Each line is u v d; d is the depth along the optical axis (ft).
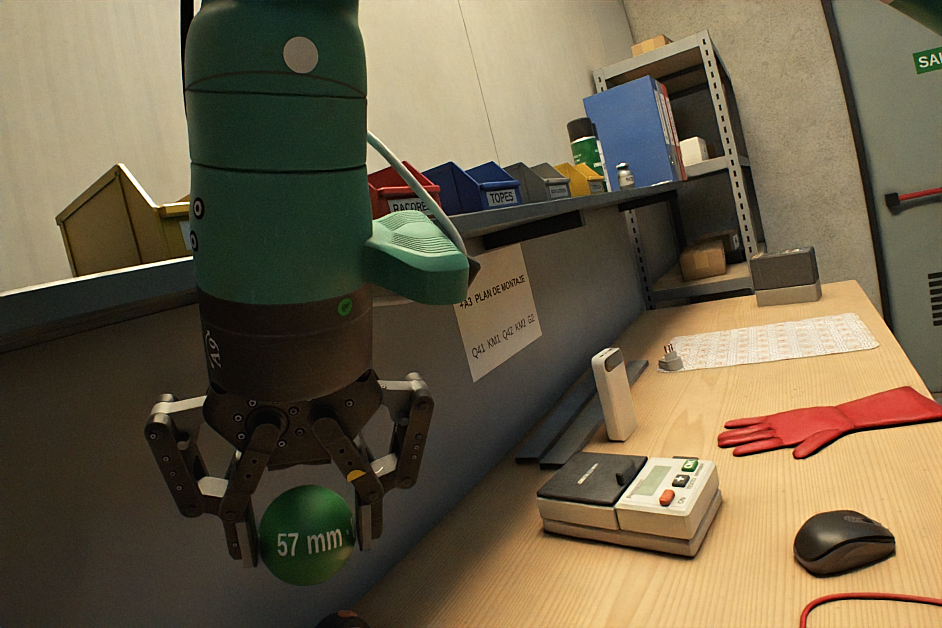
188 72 0.566
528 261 3.737
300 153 0.586
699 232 8.981
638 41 8.762
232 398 0.748
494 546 2.167
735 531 1.835
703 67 6.752
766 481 2.088
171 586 1.420
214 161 0.579
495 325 3.207
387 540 2.183
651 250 7.336
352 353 0.725
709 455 2.442
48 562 1.162
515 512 2.401
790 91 7.770
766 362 3.431
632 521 1.879
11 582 1.070
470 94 3.613
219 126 0.562
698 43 5.473
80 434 1.296
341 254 0.657
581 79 5.855
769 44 7.758
